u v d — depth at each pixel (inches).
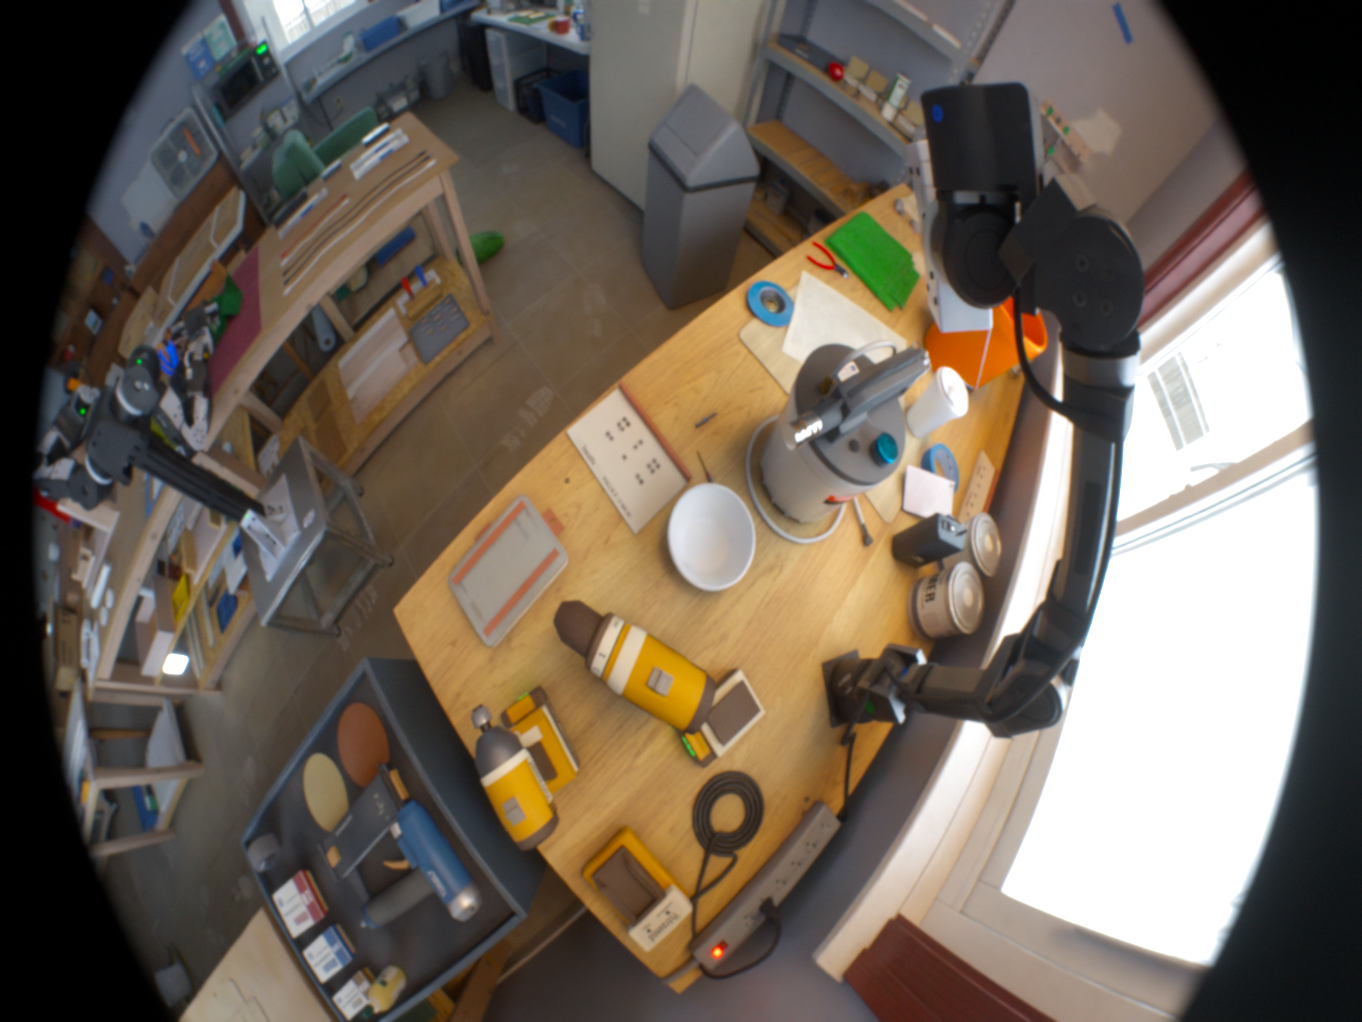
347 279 53.64
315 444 48.86
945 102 4.48
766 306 30.41
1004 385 34.74
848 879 17.79
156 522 18.43
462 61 92.98
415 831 15.86
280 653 45.05
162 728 26.54
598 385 64.93
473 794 21.34
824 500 21.77
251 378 26.74
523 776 13.26
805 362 19.50
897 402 19.75
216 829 30.36
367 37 51.26
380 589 51.71
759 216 77.48
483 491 58.01
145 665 19.29
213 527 29.63
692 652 23.36
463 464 58.59
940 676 14.74
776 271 32.23
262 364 27.45
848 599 25.45
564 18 53.03
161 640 22.54
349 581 46.16
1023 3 15.68
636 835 20.23
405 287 51.21
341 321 53.43
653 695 14.20
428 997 23.62
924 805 14.70
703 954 17.22
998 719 8.16
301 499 35.49
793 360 29.53
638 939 16.75
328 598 49.53
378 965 13.83
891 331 32.72
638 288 71.38
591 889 18.96
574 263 71.40
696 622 23.83
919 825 14.37
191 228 38.29
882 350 31.78
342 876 14.53
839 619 25.02
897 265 34.21
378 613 50.77
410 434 58.53
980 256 6.08
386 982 12.38
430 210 49.84
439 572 22.38
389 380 52.04
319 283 29.42
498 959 36.62
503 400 62.16
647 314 69.95
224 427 34.98
